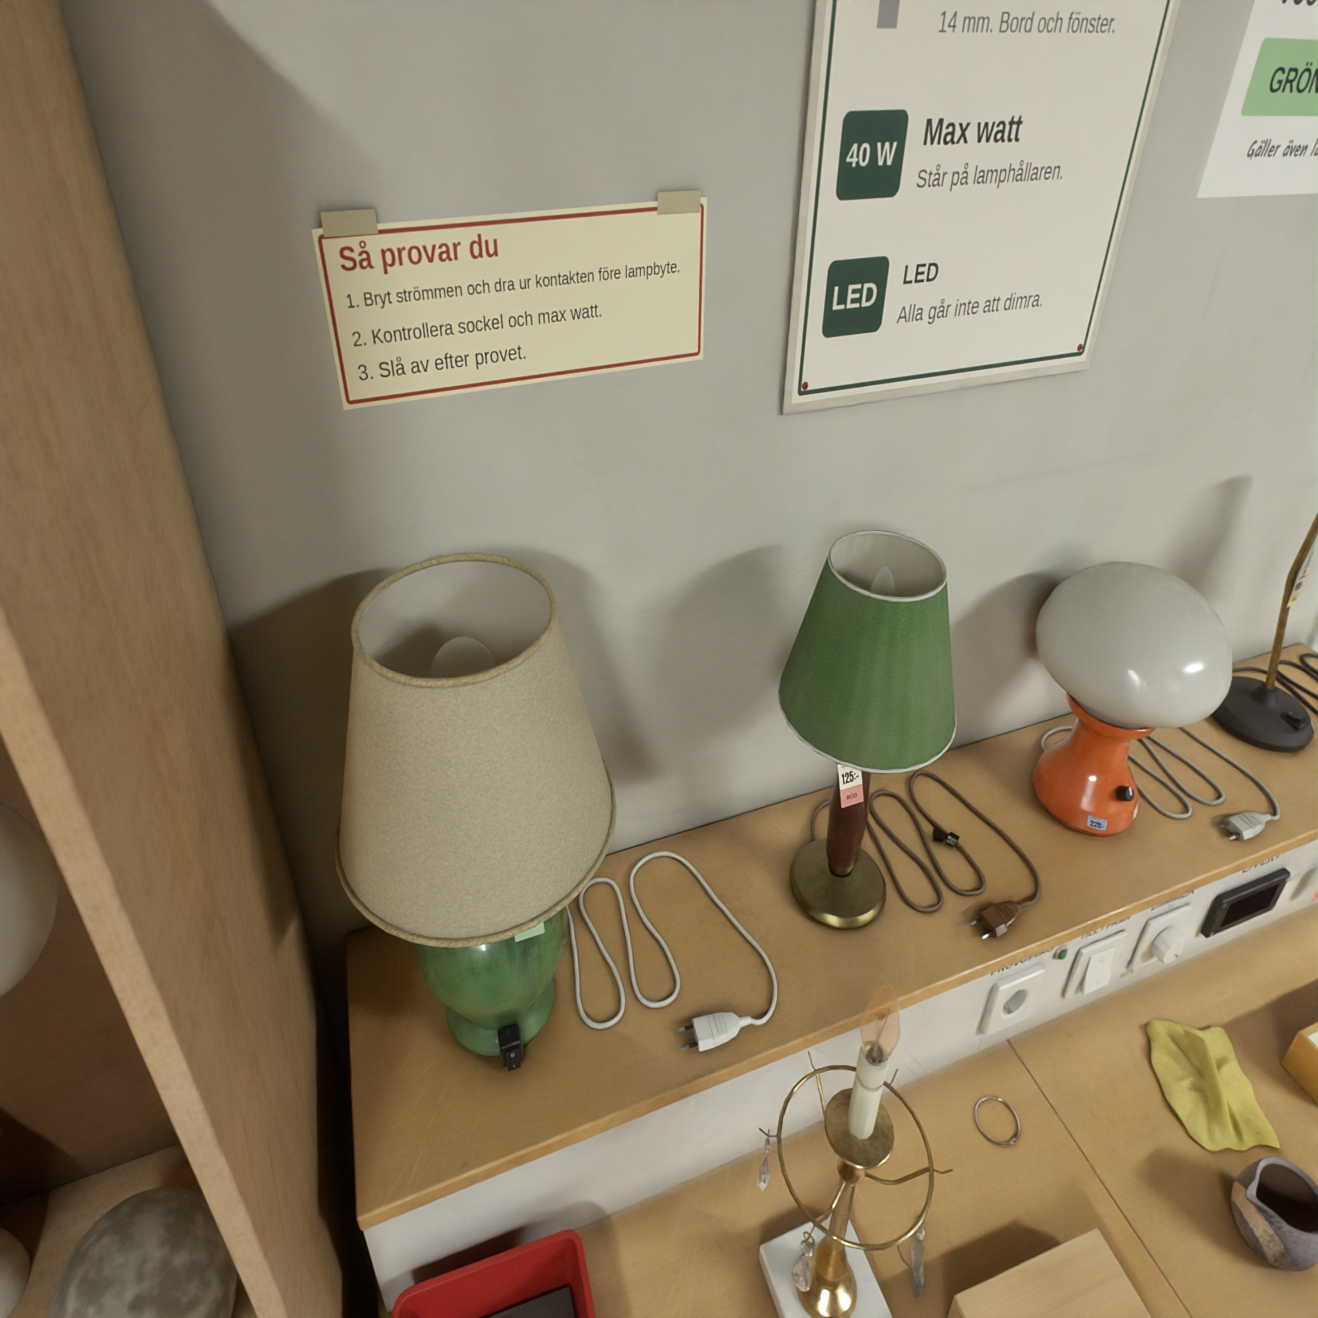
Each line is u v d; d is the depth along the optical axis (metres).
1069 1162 1.016
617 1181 0.938
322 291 0.704
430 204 0.704
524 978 0.827
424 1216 0.837
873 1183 0.995
